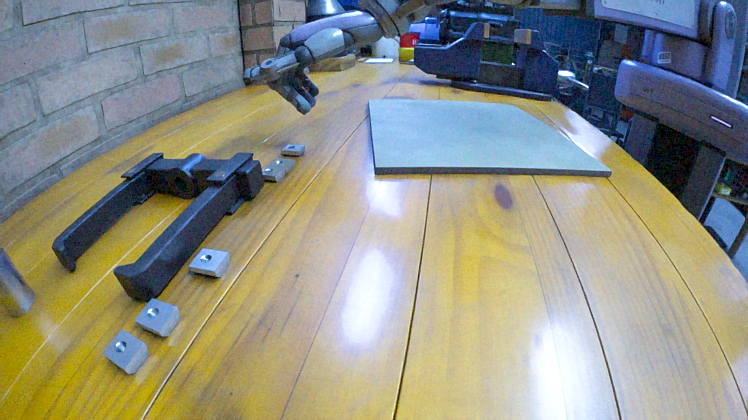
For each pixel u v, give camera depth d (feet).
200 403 0.356
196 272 0.576
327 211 0.797
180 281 0.566
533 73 2.142
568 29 14.587
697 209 1.534
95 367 0.361
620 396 0.336
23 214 0.776
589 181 0.966
